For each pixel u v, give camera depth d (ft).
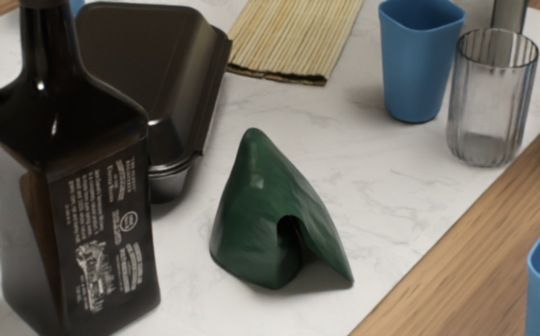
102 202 2.227
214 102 2.939
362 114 3.190
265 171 2.536
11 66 3.396
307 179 2.927
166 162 2.711
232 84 3.320
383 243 2.711
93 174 2.172
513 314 2.519
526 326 2.266
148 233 2.374
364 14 3.698
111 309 2.388
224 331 2.454
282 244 2.465
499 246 2.718
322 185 2.905
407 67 3.015
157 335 2.442
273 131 3.113
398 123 3.153
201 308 2.514
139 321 2.477
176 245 2.697
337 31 3.531
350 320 2.486
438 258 2.678
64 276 2.253
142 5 3.198
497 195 2.889
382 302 2.548
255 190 2.509
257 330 2.457
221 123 3.145
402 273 2.620
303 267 2.634
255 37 3.507
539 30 3.617
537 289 2.159
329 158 3.007
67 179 2.129
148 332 2.449
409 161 2.999
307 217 2.464
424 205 2.838
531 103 3.248
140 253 2.380
